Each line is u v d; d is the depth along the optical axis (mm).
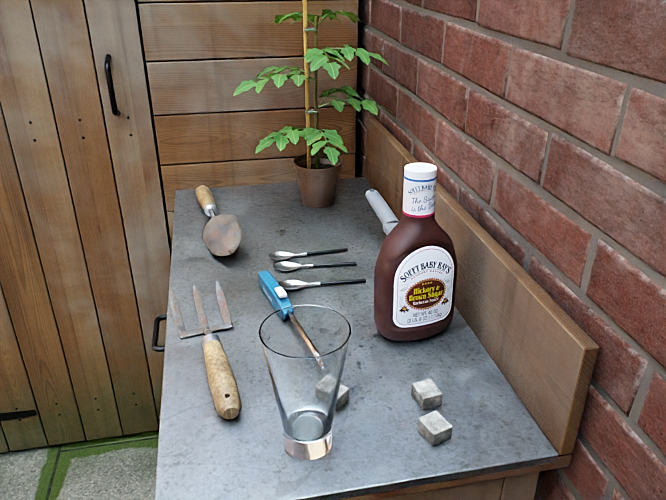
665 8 485
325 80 1400
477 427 684
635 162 535
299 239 1101
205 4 1275
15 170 1351
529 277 705
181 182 1442
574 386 609
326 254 1051
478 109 837
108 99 1323
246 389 739
